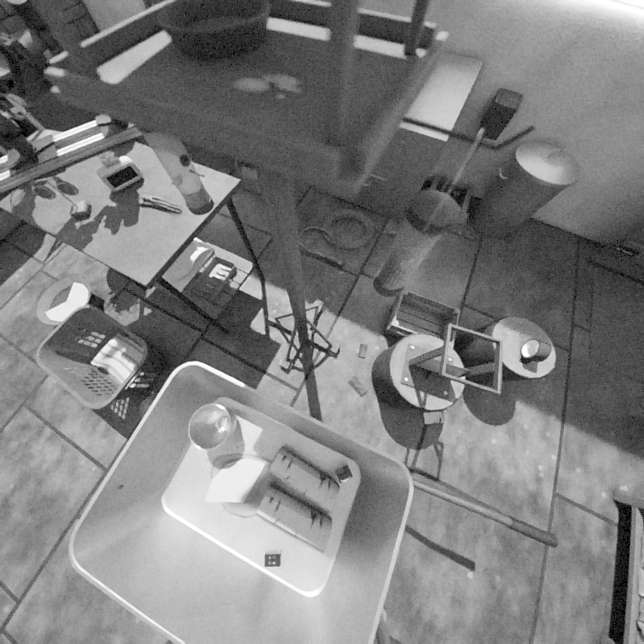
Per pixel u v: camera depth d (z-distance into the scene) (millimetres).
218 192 835
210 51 264
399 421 1246
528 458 1178
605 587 979
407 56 276
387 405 1275
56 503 1093
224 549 731
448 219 315
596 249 1684
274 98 237
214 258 1306
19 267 1609
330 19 128
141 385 1305
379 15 280
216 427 867
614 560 1015
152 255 731
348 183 189
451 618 950
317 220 1763
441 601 972
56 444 1191
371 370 1346
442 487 1133
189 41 255
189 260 1289
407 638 927
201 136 215
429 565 1020
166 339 1411
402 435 1220
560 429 1230
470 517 1086
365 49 282
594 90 1112
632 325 1452
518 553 1032
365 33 301
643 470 1151
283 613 629
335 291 1536
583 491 1120
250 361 1363
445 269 1605
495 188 1495
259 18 257
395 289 514
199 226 781
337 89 158
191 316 1467
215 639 524
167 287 832
